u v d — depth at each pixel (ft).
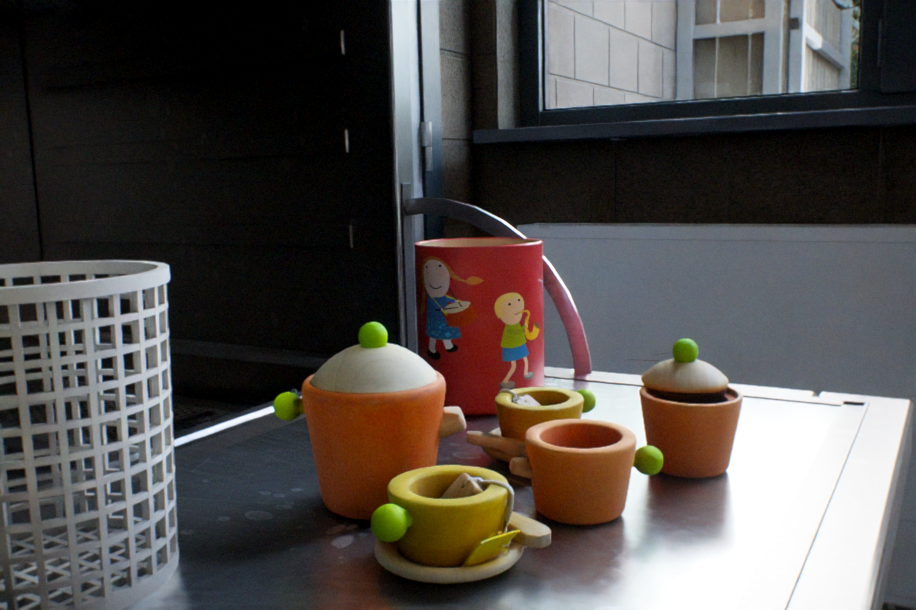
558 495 1.384
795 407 2.068
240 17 2.859
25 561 1.082
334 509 1.444
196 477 1.676
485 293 2.007
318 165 2.786
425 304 2.081
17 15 3.349
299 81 2.776
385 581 1.221
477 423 1.999
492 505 1.202
